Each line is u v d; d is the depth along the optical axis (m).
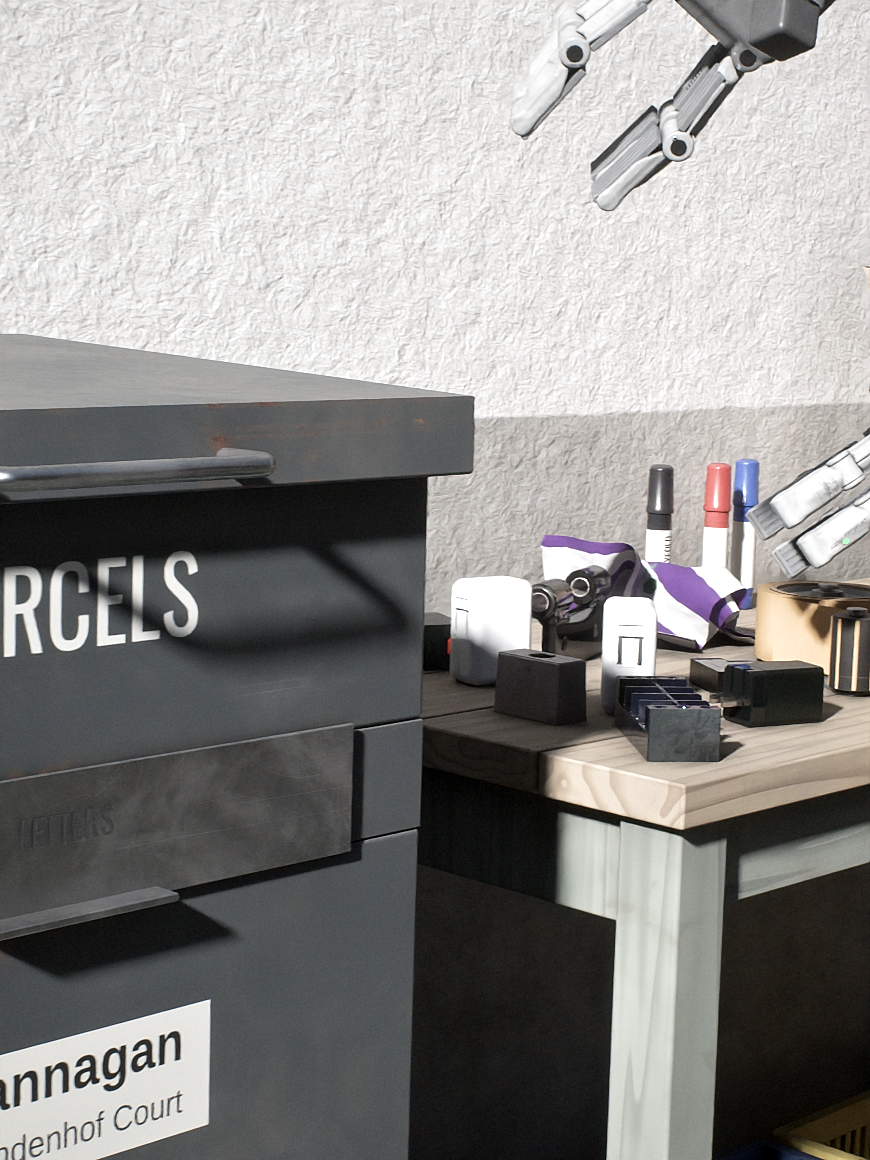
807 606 1.602
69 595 0.979
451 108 1.731
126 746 1.010
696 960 1.305
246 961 1.076
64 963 1.000
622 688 1.408
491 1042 1.889
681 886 1.287
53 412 0.935
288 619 1.070
